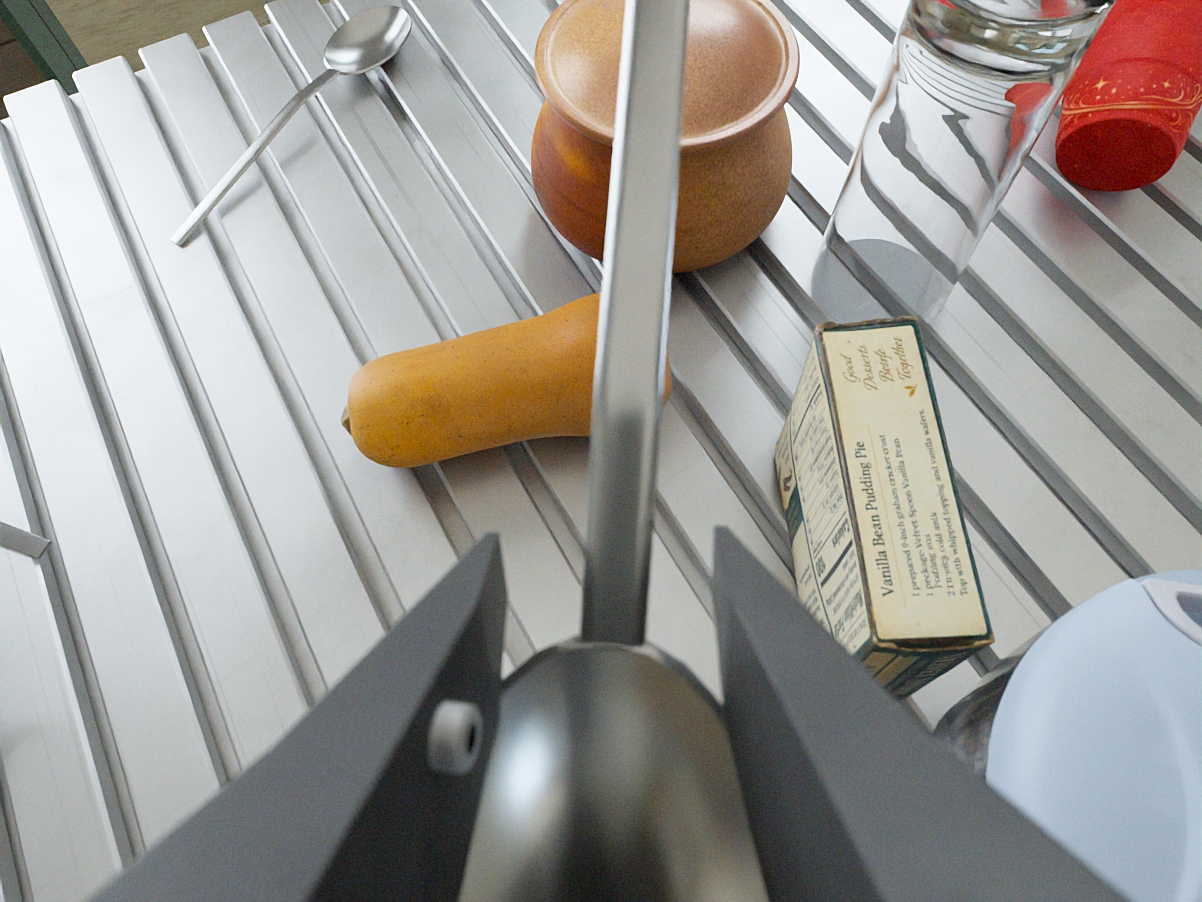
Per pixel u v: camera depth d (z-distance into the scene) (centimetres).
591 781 10.3
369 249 40.8
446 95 45.4
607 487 9.5
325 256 40.7
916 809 5.7
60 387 37.6
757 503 35.5
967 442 35.4
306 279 40.0
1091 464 34.8
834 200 41.5
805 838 6.6
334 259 40.5
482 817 10.0
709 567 33.2
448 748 7.2
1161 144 37.4
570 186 36.2
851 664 7.2
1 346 38.7
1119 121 37.2
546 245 40.6
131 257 41.5
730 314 38.6
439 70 46.3
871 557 24.0
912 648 23.0
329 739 6.6
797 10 47.8
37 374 38.0
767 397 36.7
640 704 9.9
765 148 35.4
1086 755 17.5
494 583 9.4
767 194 36.7
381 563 33.7
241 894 5.3
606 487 9.5
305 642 33.5
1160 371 37.2
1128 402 36.1
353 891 5.9
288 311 39.2
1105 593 19.8
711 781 9.7
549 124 36.5
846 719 6.6
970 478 34.7
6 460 36.1
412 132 45.8
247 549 34.4
